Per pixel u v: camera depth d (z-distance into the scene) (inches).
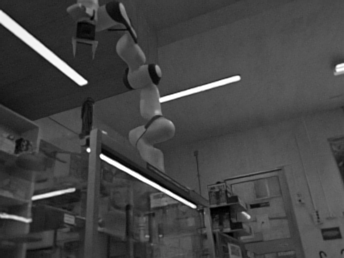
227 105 185.42
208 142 223.19
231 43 138.46
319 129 197.54
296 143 199.56
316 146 194.23
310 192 184.51
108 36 94.92
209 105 183.90
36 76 109.16
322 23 131.74
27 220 111.94
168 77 156.99
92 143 33.90
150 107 67.22
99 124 188.24
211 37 121.76
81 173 47.65
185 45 124.65
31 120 135.14
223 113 193.59
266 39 137.84
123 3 102.80
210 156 218.43
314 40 140.73
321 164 189.09
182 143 228.46
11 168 122.42
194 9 120.15
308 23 131.14
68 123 161.69
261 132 211.19
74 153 40.81
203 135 219.18
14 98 119.81
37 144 124.94
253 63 152.10
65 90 117.66
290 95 180.71
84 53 100.71
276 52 146.11
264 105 188.63
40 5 83.22
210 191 111.99
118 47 64.51
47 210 36.67
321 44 143.47
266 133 209.60
